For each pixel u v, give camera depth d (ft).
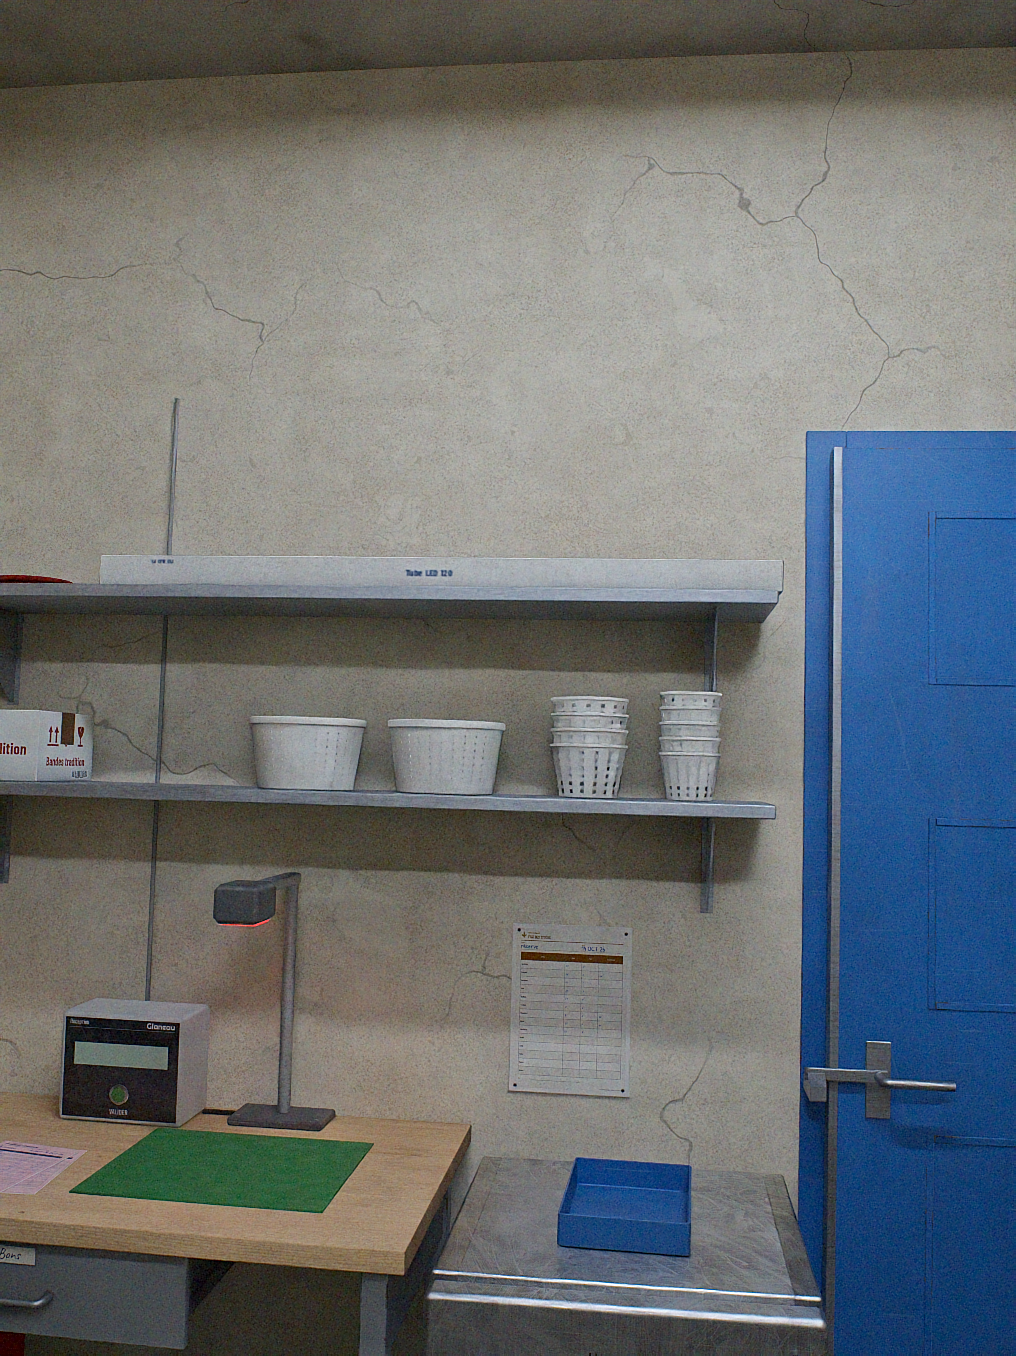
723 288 7.536
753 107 7.612
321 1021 7.438
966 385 7.314
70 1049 7.066
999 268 7.350
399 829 7.483
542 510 7.549
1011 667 6.958
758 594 6.505
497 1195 6.482
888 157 7.486
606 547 7.483
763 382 7.458
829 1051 6.892
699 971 7.204
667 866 7.278
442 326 7.724
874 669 7.046
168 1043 7.001
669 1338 5.141
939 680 6.991
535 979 7.294
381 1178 6.233
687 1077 7.160
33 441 7.983
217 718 7.676
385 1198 5.944
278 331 7.849
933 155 7.455
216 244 7.951
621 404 7.548
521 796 6.840
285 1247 5.361
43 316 8.051
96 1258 5.567
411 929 7.422
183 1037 7.009
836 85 7.563
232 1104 7.458
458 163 7.806
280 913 7.524
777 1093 7.094
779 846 7.212
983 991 6.826
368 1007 7.412
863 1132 6.836
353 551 7.666
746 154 7.592
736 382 7.477
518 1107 7.258
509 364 7.652
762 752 7.270
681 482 7.464
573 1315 5.195
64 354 8.010
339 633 7.632
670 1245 5.716
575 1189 6.548
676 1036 7.188
